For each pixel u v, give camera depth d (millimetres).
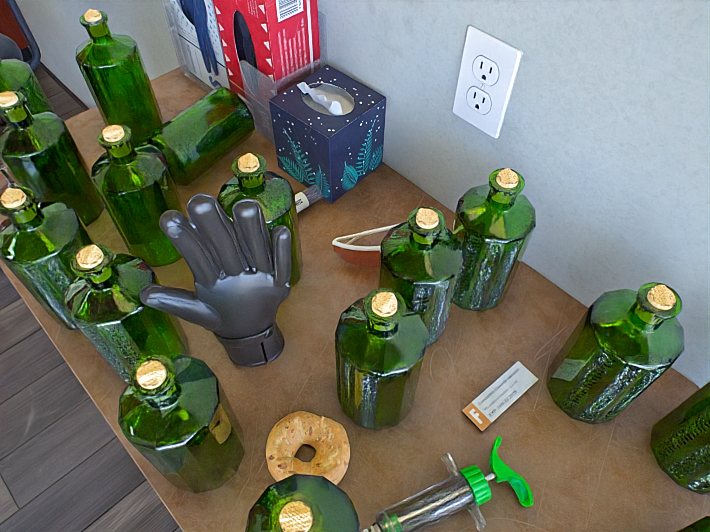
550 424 597
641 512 544
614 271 623
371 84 760
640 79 476
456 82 640
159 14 1165
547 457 576
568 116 552
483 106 621
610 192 566
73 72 2061
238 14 739
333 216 777
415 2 617
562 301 692
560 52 519
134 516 1334
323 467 547
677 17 427
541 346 654
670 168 502
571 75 524
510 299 694
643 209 548
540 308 686
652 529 534
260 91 814
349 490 556
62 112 2258
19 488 1372
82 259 487
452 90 652
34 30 2152
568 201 615
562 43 512
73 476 1390
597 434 590
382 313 456
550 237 668
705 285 544
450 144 709
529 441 586
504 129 625
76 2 1547
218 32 820
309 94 733
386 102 758
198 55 915
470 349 652
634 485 559
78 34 1717
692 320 580
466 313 681
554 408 608
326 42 783
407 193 805
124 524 1323
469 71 608
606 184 564
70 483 1380
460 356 646
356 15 703
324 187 775
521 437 588
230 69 848
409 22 641
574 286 686
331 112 721
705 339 582
